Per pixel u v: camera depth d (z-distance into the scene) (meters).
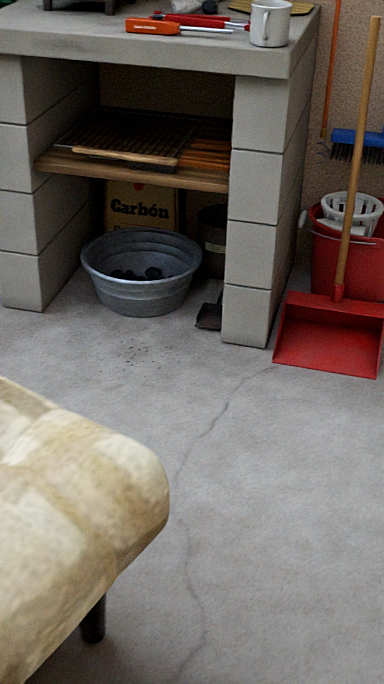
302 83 1.931
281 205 1.904
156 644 1.336
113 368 1.996
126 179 1.941
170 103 2.322
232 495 1.635
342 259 2.057
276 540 1.536
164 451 1.742
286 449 1.757
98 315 2.203
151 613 1.388
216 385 1.947
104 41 1.723
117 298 2.162
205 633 1.356
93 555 1.009
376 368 2.016
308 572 1.472
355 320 2.167
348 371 2.003
